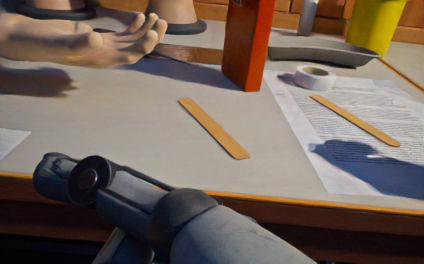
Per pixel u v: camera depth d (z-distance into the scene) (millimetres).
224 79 532
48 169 120
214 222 88
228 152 342
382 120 458
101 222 302
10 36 362
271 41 673
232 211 96
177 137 359
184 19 767
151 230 95
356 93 543
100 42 328
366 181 325
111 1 929
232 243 82
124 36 413
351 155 365
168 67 553
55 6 747
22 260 1071
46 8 744
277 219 296
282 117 432
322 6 940
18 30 361
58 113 376
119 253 100
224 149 348
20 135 327
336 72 634
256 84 494
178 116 402
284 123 417
